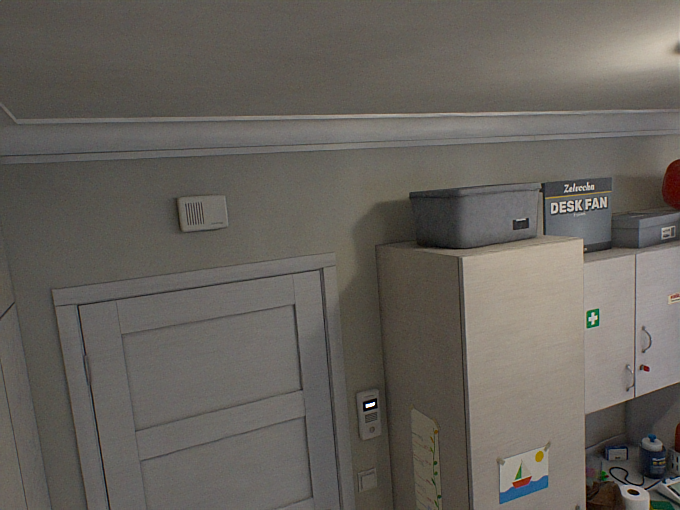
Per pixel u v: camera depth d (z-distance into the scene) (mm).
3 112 1230
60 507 1623
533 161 2295
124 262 1626
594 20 899
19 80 995
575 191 2108
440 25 854
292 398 1922
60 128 1478
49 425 1585
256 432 1891
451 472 1729
